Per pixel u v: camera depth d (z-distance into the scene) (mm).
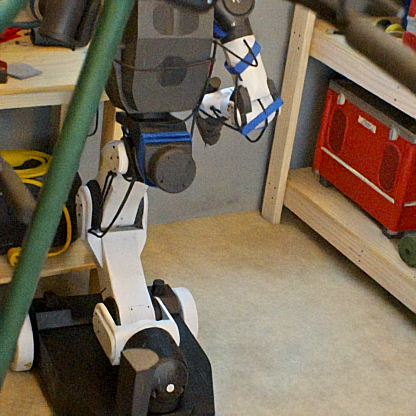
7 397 3036
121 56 2569
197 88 2587
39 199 1064
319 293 3793
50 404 3036
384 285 3701
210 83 2992
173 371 2706
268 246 4066
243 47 2694
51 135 3656
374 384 3326
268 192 4226
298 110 4022
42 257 1083
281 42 4006
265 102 2747
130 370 1229
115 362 2847
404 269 3619
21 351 3043
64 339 3040
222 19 2649
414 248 3600
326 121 4055
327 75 4197
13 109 3570
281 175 4135
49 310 3089
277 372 3318
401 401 3262
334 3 943
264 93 2714
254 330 3519
